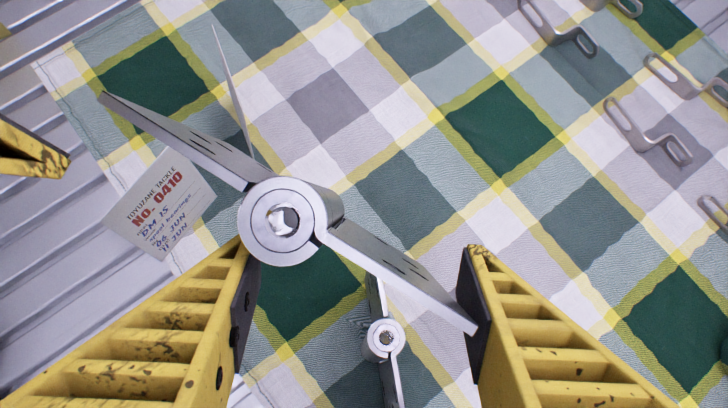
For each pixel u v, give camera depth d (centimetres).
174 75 46.0
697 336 40.8
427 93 45.5
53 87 45.2
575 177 44.4
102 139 44.0
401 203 43.2
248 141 40.2
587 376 10.9
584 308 41.1
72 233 41.6
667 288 41.8
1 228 41.5
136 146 43.9
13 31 47.5
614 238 42.8
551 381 10.1
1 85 45.2
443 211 43.1
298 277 41.0
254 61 46.7
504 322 11.6
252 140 44.4
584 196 43.9
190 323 11.4
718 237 43.2
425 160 44.4
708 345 40.6
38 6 47.7
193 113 45.0
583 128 45.8
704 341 40.7
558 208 43.5
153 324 11.4
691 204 44.0
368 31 47.2
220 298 11.7
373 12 48.6
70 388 9.8
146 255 41.2
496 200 43.3
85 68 45.9
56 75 45.6
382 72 46.5
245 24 47.8
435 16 48.8
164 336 10.6
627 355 40.1
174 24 47.5
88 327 39.5
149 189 34.1
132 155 43.6
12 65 46.1
